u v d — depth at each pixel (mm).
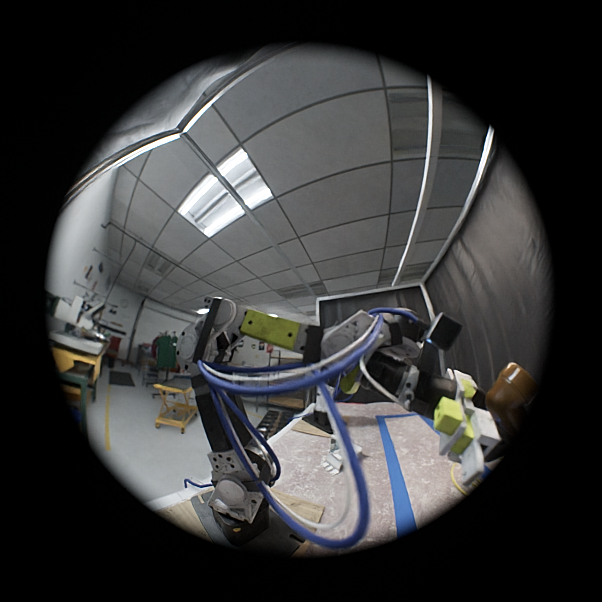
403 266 713
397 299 926
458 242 416
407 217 1254
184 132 158
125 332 2870
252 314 186
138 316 3410
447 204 933
